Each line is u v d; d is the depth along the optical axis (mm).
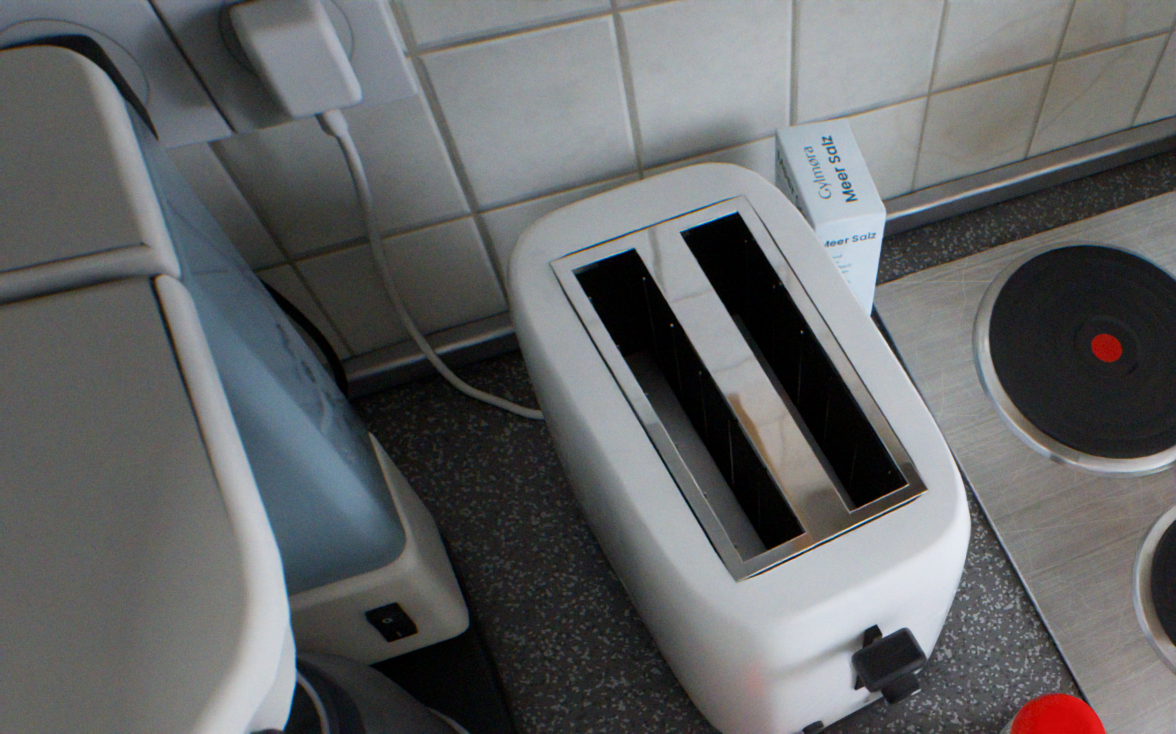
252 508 266
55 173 276
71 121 280
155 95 411
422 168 510
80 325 266
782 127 599
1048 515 680
